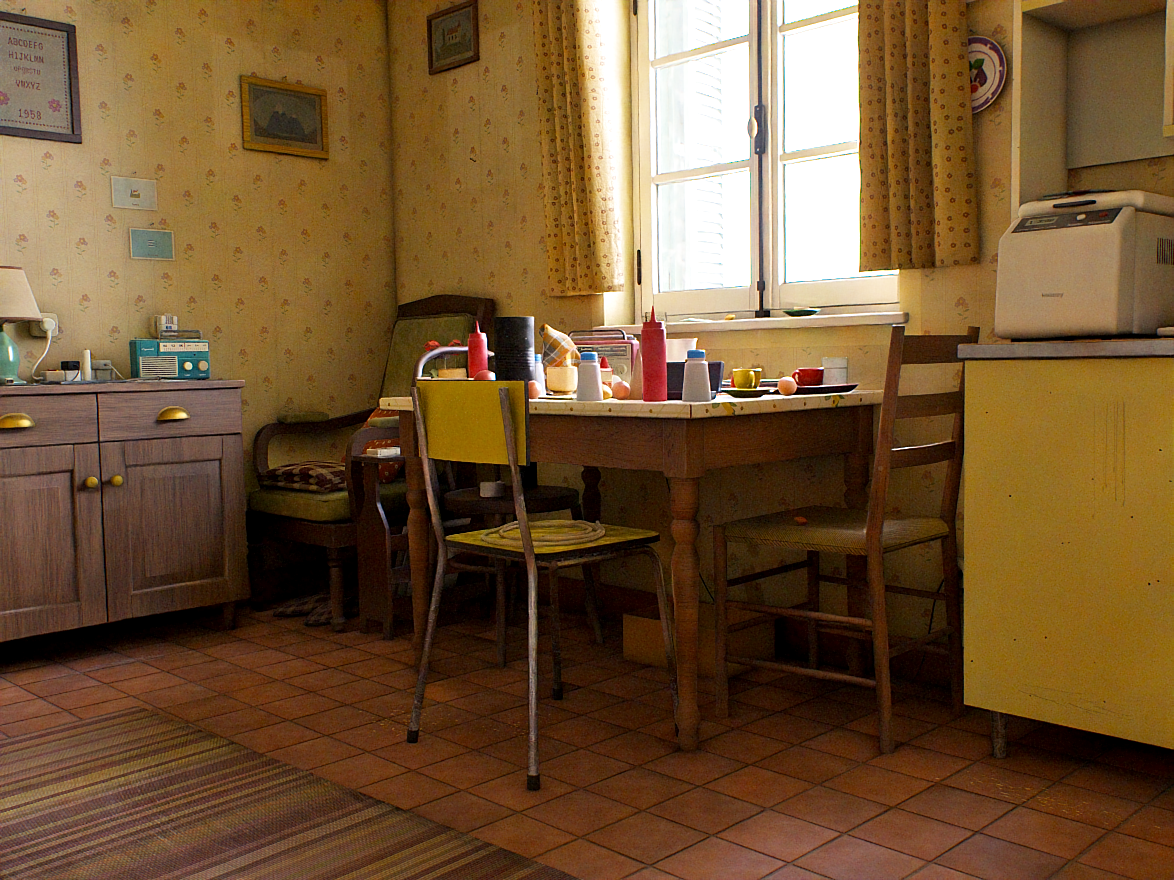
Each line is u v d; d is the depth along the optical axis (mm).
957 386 2837
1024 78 2441
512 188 3953
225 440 3594
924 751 2443
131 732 2657
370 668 3190
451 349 3527
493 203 4029
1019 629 2294
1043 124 2514
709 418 2476
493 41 3974
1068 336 2247
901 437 2955
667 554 3553
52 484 3238
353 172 4313
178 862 1957
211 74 3907
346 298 4311
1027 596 2278
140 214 3753
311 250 4199
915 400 2444
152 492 3438
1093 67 2550
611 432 2571
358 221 4336
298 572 4202
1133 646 2141
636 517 3637
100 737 2627
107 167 3674
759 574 2786
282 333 4129
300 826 2095
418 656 3139
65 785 2331
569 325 3797
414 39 4286
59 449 3244
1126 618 2146
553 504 3252
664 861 1934
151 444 3429
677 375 2613
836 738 2534
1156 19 2454
